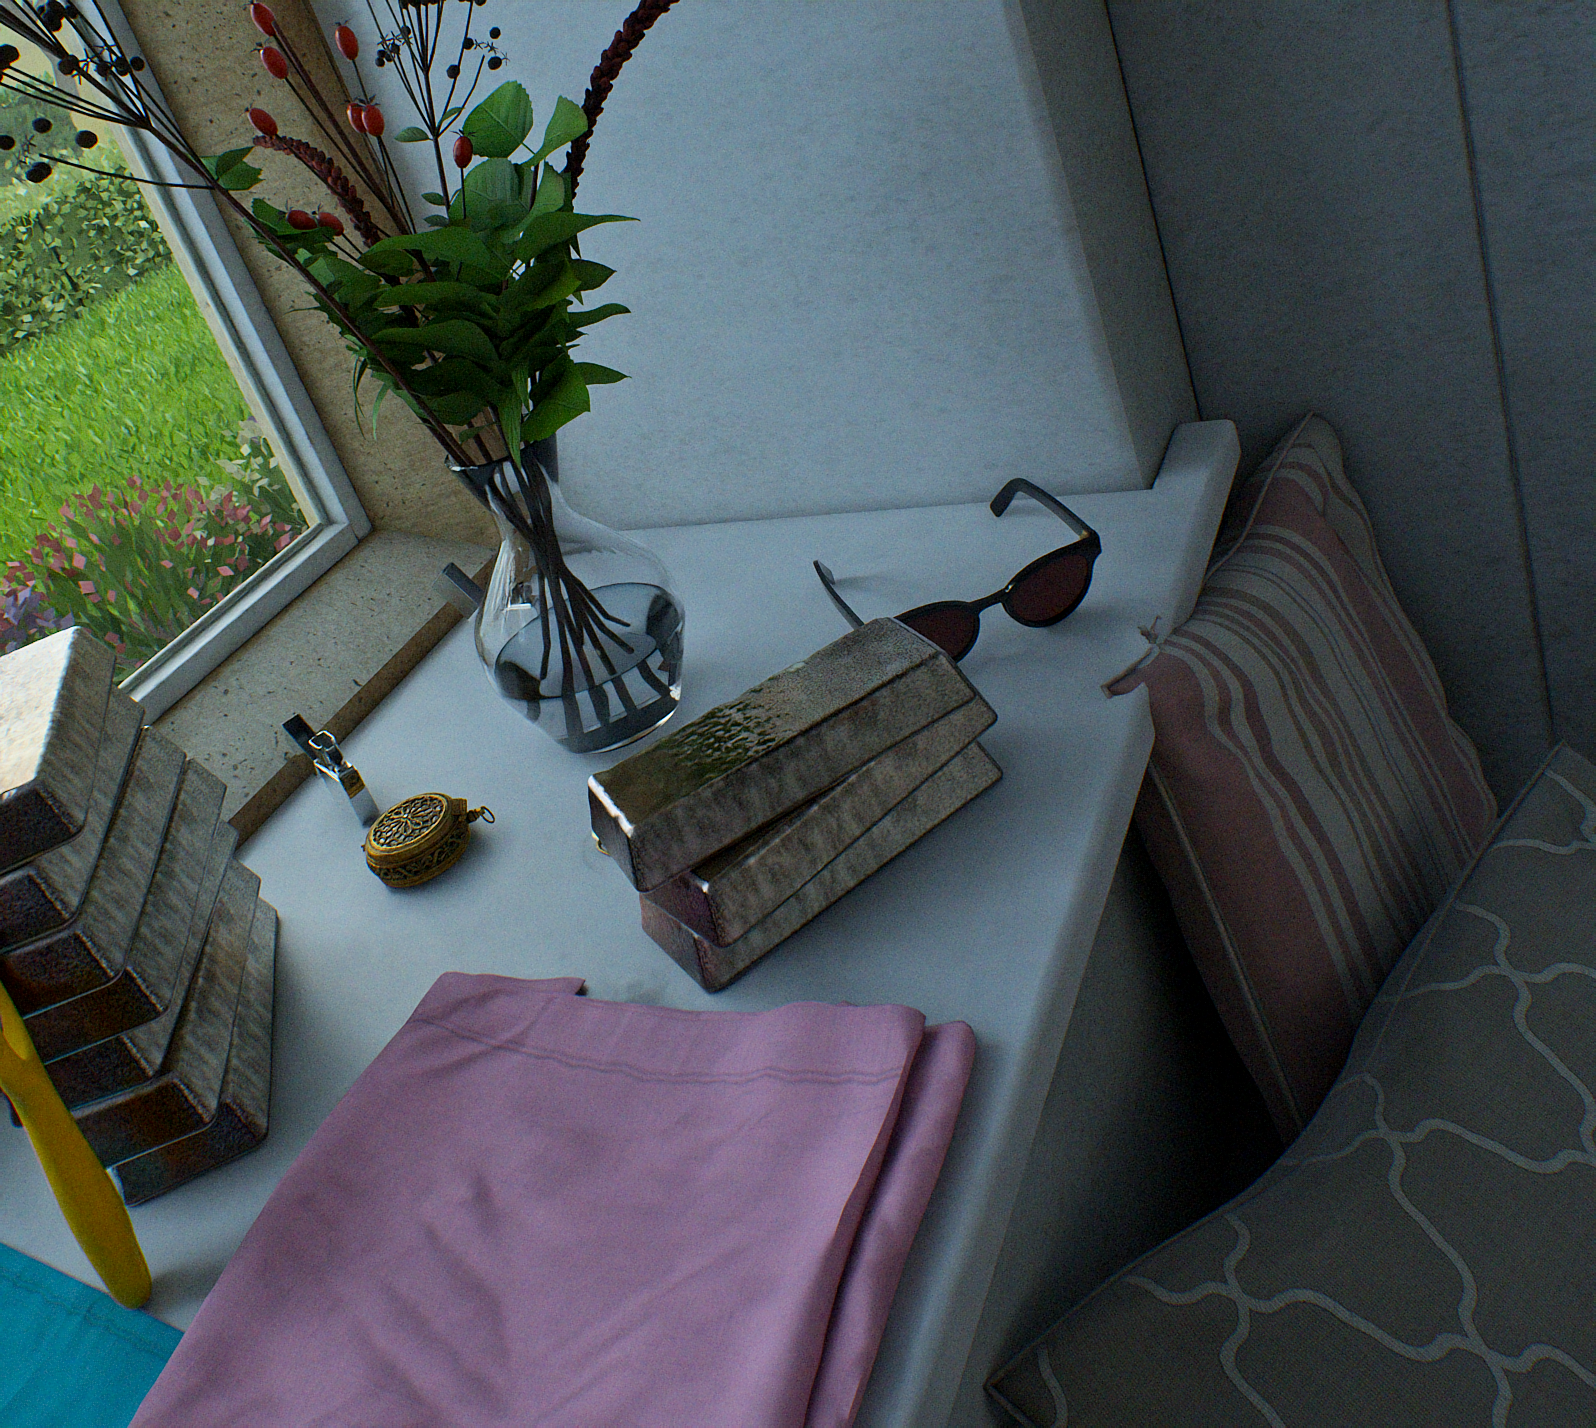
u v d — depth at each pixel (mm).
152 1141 623
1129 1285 616
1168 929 859
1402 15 854
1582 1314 598
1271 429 1015
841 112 871
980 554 902
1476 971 720
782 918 649
